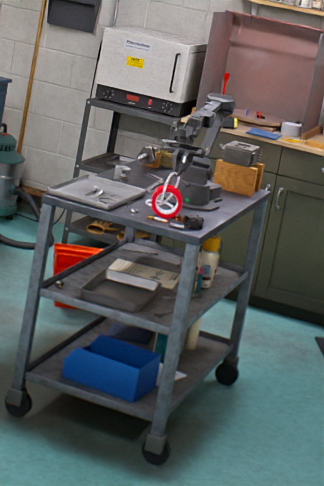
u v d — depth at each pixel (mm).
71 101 6846
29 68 6933
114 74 6254
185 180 4315
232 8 6485
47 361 4324
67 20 6743
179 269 4718
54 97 6884
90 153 6817
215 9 6519
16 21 6952
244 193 4630
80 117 6830
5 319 5138
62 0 6779
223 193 4597
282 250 5835
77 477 3799
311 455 4290
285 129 6014
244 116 6080
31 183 6958
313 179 5758
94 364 4143
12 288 5571
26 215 6931
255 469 4092
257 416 4567
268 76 6394
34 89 6927
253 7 6436
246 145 4739
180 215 4113
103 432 4175
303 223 5792
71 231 6339
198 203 4271
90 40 6790
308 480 4077
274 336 5561
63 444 4021
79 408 4344
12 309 5282
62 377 4198
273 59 6381
